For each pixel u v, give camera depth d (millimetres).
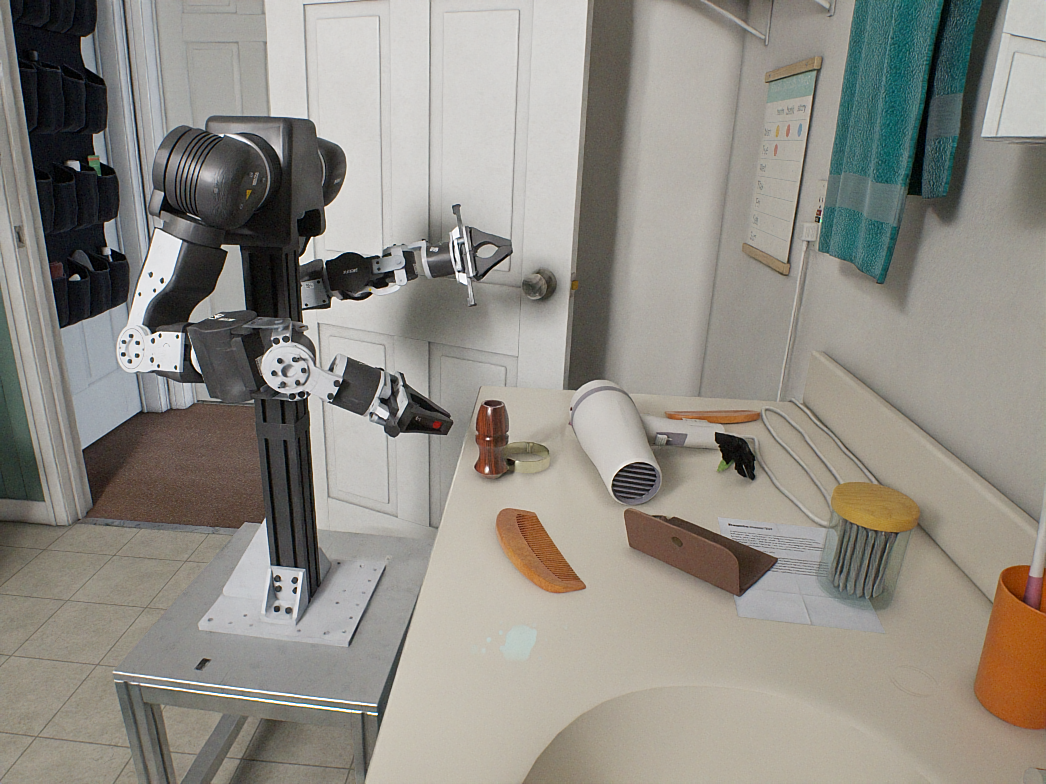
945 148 676
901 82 711
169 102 2857
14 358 2043
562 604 615
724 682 533
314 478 2025
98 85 2530
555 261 1517
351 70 1587
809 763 518
